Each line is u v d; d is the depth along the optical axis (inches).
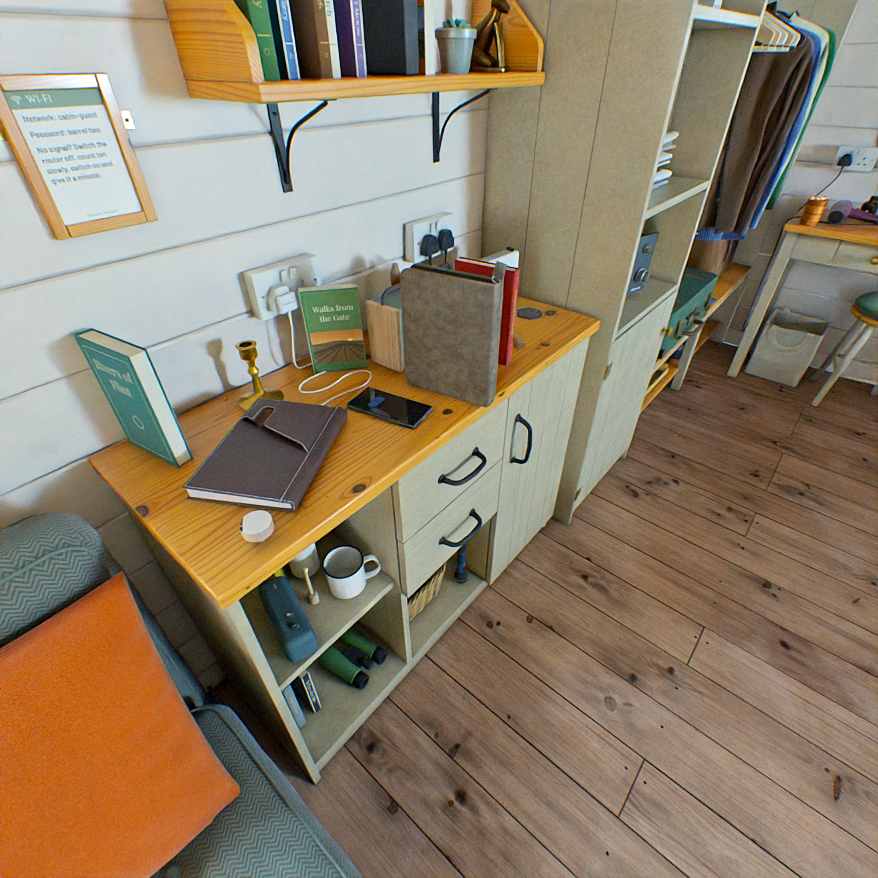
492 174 50.02
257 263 35.45
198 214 31.05
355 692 47.05
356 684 46.65
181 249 31.12
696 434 84.77
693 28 46.91
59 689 22.79
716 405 91.83
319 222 38.03
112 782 23.81
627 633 55.53
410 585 40.54
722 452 80.90
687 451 81.14
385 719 48.35
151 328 31.64
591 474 66.28
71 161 25.02
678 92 51.85
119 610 25.71
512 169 48.36
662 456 80.15
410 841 40.82
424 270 32.35
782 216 94.31
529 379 40.83
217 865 26.56
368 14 32.16
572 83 41.21
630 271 45.92
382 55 32.99
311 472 29.26
